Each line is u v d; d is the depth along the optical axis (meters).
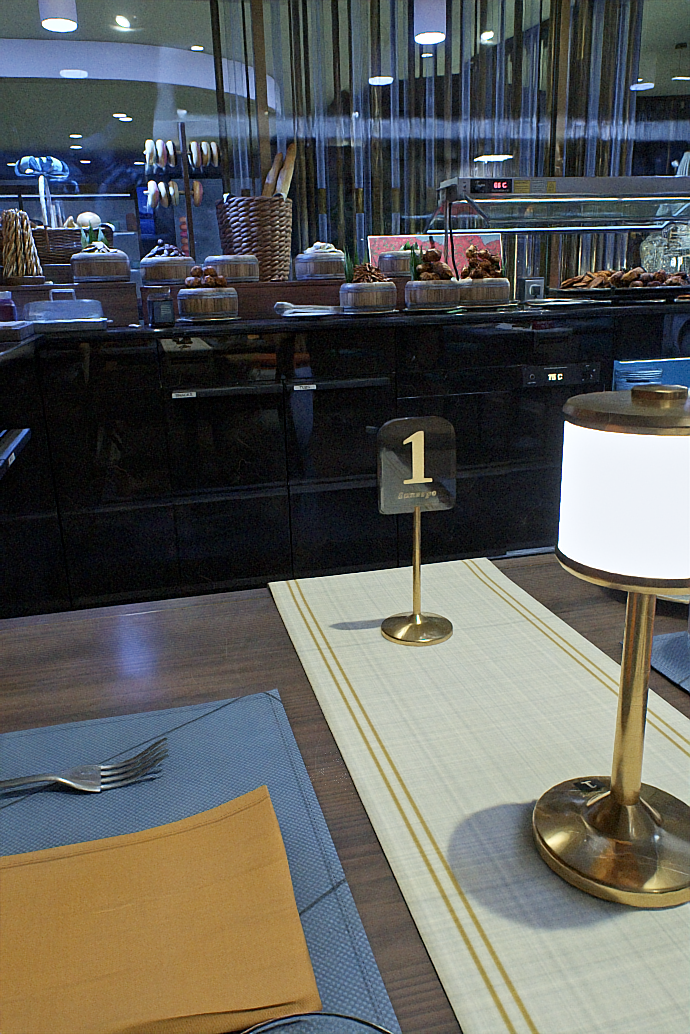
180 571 2.551
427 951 0.361
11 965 0.336
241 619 0.730
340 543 2.656
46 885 0.378
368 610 0.737
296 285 2.655
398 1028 0.322
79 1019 0.312
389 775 0.489
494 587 0.780
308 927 0.374
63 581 2.342
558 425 2.753
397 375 2.541
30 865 0.388
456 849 0.424
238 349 2.399
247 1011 0.318
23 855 0.394
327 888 0.397
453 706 0.567
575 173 3.538
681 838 0.405
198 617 0.738
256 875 0.377
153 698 0.594
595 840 0.405
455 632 0.685
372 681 0.606
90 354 2.302
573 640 0.661
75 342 2.291
